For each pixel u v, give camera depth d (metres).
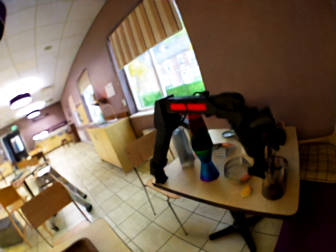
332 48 0.496
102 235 0.452
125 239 1.133
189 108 0.434
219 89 1.315
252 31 0.894
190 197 0.576
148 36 1.622
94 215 1.555
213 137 1.047
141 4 1.463
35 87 3.888
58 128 8.543
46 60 2.702
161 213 1.392
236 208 0.432
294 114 0.926
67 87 5.470
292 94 0.885
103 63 2.527
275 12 0.695
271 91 1.000
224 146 0.848
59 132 8.140
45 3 1.051
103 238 0.436
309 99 0.795
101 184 2.317
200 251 0.859
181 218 1.257
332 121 0.687
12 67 1.862
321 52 0.585
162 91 2.017
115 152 2.382
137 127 2.564
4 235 0.707
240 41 0.997
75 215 1.592
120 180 2.297
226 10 0.935
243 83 1.139
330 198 0.401
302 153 0.729
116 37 2.030
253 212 0.389
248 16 0.851
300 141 0.900
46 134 7.895
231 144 0.803
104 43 2.257
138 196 1.776
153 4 1.365
